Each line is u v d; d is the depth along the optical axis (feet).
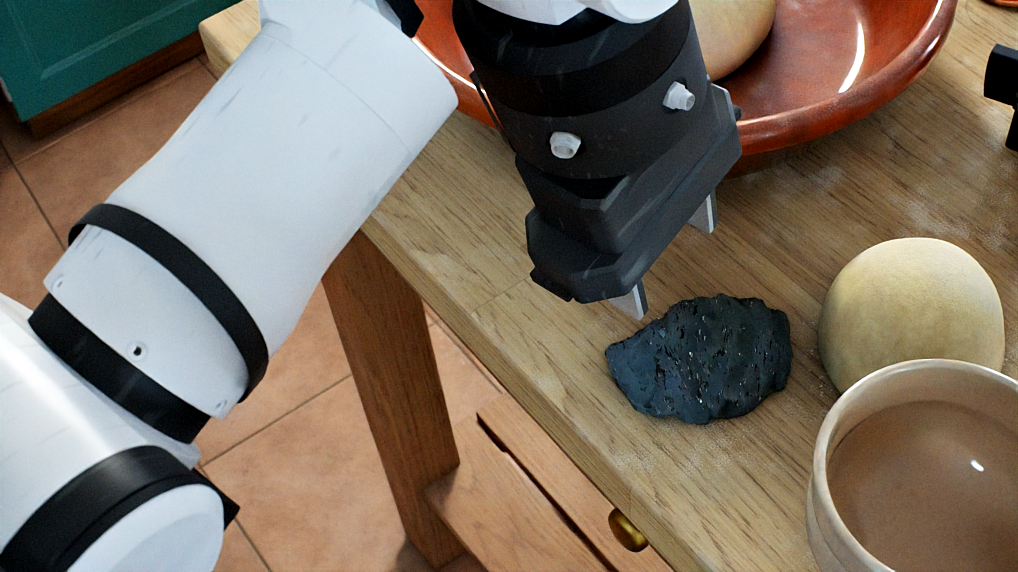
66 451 0.984
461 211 2.521
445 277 2.409
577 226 1.686
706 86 1.577
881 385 1.829
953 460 1.934
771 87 2.623
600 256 1.712
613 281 1.724
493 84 1.461
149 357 1.106
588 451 2.160
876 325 1.992
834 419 1.773
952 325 1.953
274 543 5.151
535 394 2.246
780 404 2.146
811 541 1.790
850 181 2.480
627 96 1.432
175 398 1.142
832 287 2.118
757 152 2.210
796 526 1.988
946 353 1.950
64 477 0.965
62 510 0.947
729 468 2.073
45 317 1.136
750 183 2.500
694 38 1.498
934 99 2.619
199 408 1.153
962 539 1.879
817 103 2.210
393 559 5.056
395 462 4.375
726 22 2.551
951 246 2.065
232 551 5.140
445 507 4.453
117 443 1.018
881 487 1.942
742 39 2.576
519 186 2.552
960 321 1.957
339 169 1.169
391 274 3.614
